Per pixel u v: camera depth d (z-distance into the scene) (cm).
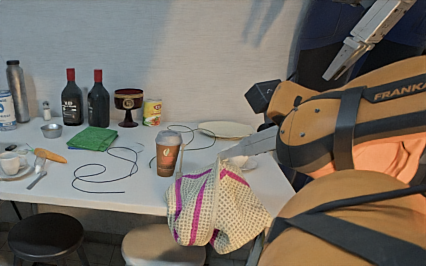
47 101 137.5
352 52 65.4
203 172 82.0
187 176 83.9
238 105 127.4
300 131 37.7
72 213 177.4
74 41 127.9
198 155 103.3
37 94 143.7
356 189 21.4
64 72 135.6
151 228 117.3
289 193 80.4
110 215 172.2
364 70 103.6
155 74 128.0
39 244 110.7
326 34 100.6
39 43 131.4
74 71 124.5
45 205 178.6
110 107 139.5
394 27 95.0
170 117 136.1
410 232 16.2
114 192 82.3
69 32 126.5
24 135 125.0
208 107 130.4
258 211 70.2
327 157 36.4
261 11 109.2
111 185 86.2
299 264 16.8
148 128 129.3
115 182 87.7
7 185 87.6
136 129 128.5
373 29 61.5
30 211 183.6
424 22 92.1
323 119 35.9
